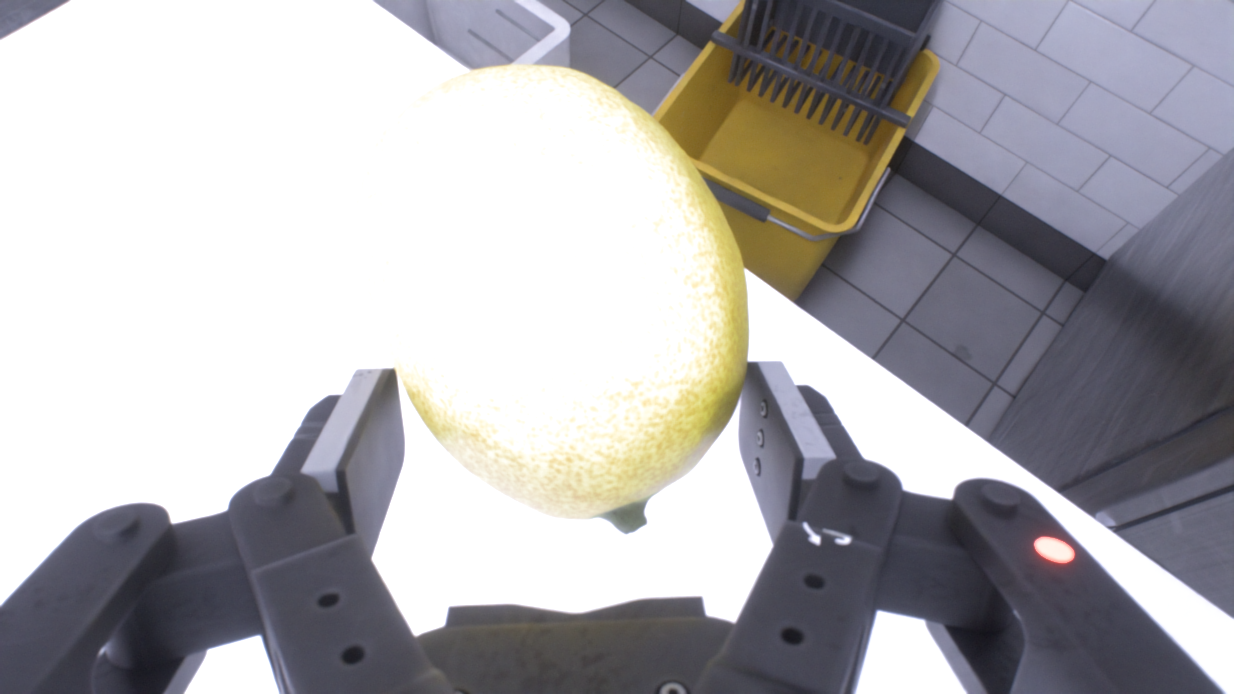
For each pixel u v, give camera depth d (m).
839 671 0.076
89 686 0.087
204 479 0.445
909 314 1.487
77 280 0.499
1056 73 1.258
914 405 0.484
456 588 0.424
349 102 0.574
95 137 0.550
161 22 0.602
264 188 0.537
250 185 0.537
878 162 1.205
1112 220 1.375
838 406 0.481
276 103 0.571
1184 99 1.155
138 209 0.525
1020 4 1.220
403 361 0.133
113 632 0.091
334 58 0.593
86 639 0.086
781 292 1.361
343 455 0.119
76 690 0.084
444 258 0.122
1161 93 1.171
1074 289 1.528
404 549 0.432
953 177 1.545
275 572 0.087
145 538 0.100
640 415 0.123
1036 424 1.038
